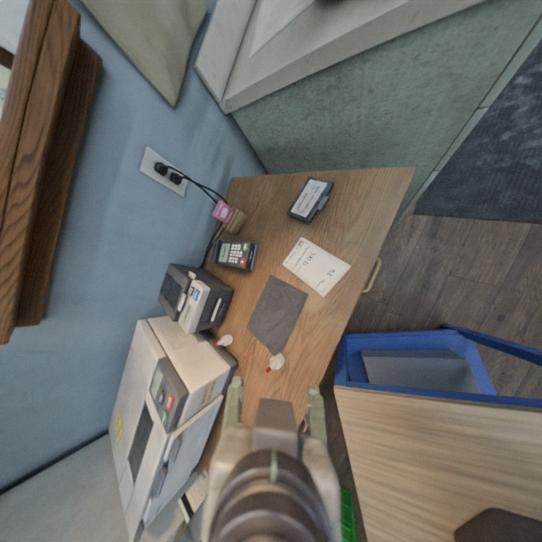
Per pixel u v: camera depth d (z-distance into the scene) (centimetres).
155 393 30.4
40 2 16.4
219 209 41.4
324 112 35.2
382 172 27.2
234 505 6.4
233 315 43.9
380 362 61.0
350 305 27.5
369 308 85.1
